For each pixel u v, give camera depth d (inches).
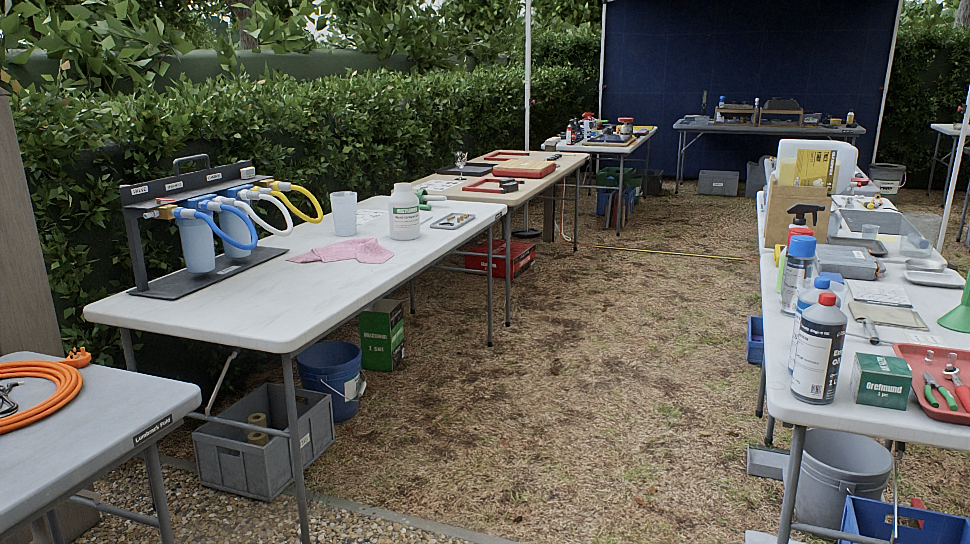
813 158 94.70
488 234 130.30
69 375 58.99
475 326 148.67
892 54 270.04
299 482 77.46
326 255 96.25
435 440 104.56
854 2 270.87
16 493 44.68
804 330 54.25
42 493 45.34
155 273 100.55
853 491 77.60
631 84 310.11
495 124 229.37
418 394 118.75
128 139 96.97
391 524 85.75
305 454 96.24
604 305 159.60
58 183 82.51
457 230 111.50
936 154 273.56
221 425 95.52
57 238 81.40
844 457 86.78
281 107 120.32
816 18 277.01
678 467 97.00
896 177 257.32
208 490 93.01
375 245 97.22
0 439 51.07
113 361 95.14
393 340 126.32
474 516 87.00
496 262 179.49
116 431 52.03
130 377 60.86
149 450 58.77
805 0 276.55
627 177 272.68
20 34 258.71
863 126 282.76
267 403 104.89
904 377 53.28
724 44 291.77
